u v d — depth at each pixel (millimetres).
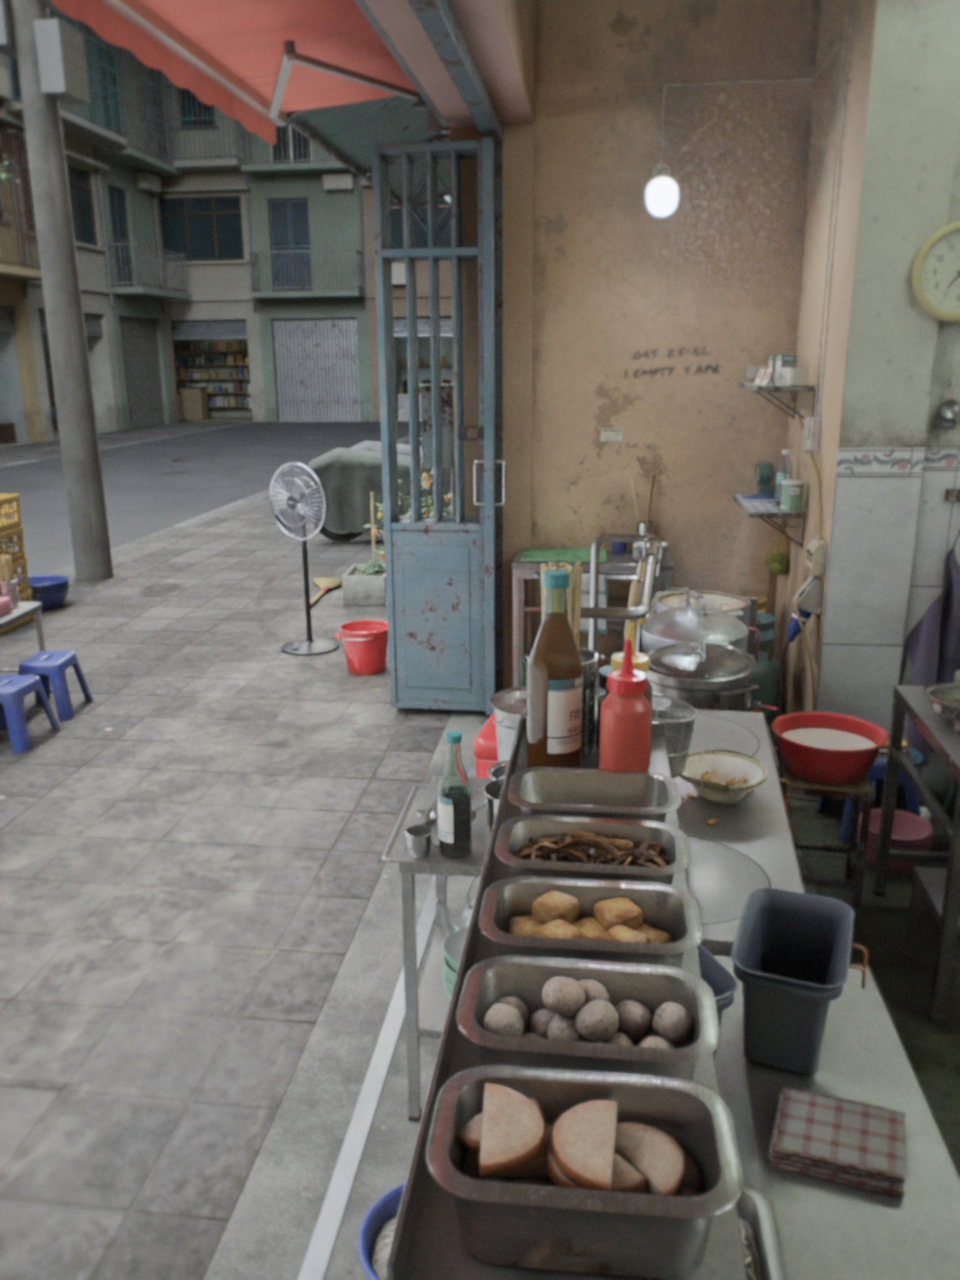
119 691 5022
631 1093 618
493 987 741
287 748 4258
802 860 3269
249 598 7002
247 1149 2091
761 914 1347
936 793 3695
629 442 4418
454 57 2971
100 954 2788
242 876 3203
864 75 3166
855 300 3263
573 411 4412
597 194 4163
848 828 3370
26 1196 1975
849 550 3481
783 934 1353
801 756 2786
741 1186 542
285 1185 1997
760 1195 974
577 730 1211
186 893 3104
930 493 3415
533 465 4498
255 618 6443
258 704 4811
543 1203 532
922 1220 1004
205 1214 1932
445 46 2866
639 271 4223
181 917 2969
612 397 4375
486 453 4222
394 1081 2283
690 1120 612
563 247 4235
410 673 4593
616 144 4103
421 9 2563
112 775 4000
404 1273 567
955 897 2366
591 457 4456
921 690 2851
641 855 933
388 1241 1788
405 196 4042
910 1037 2414
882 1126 1099
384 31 3048
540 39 4034
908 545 3451
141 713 4712
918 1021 2471
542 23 4018
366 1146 2094
